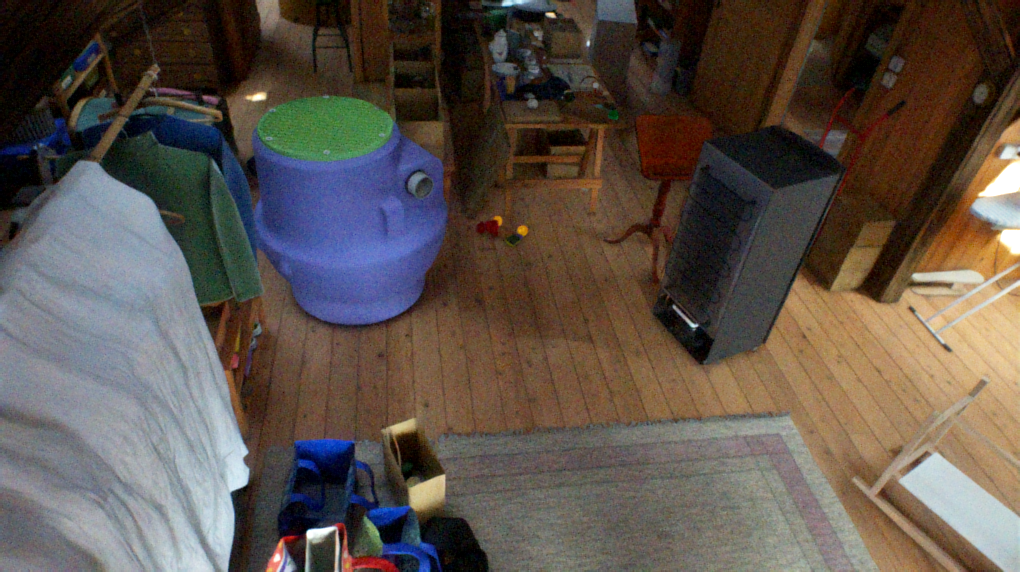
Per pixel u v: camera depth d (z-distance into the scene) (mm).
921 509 3004
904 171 3967
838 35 7605
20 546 1136
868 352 3796
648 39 7158
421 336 3625
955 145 3547
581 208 4756
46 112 4219
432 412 3225
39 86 2591
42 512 1220
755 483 3039
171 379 1705
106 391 1433
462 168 4975
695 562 2718
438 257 4185
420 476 2935
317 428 3101
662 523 2845
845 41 6926
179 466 1772
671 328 3747
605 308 3927
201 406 2007
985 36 3088
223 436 2214
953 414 2775
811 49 7847
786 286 3416
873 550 2827
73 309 1515
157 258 1779
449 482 2923
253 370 3216
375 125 3203
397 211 3217
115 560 1350
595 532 2789
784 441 3241
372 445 3045
